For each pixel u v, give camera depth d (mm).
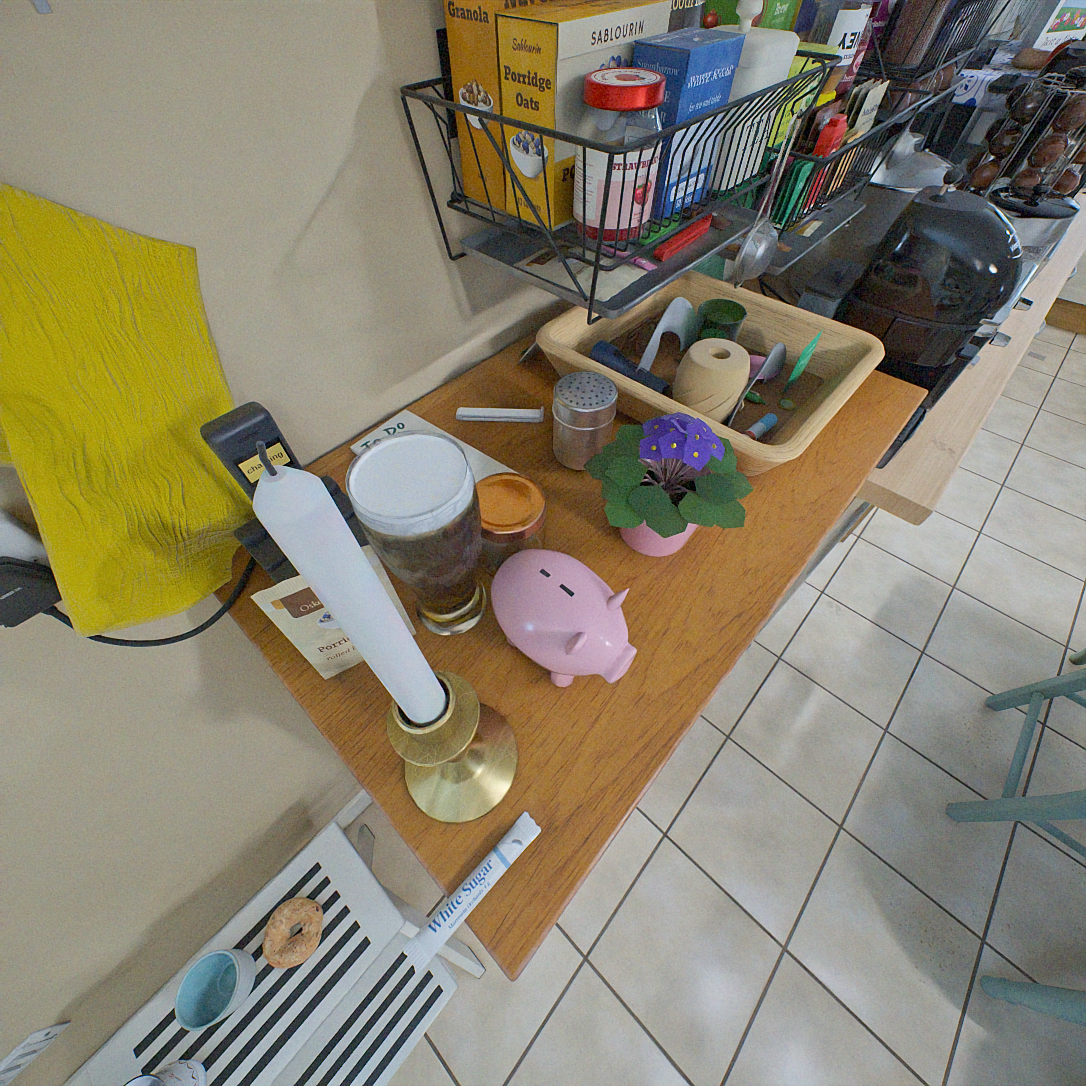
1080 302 2530
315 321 488
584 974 1096
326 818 1178
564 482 543
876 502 785
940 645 1564
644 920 1151
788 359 656
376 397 596
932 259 585
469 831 341
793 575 466
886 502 774
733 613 442
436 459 319
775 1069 1008
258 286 433
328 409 555
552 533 499
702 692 399
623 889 1187
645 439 398
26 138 298
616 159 385
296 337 483
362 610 153
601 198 409
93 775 595
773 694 1472
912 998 1071
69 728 536
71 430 333
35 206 299
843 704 1453
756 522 506
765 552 483
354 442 586
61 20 285
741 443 486
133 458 372
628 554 483
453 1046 1030
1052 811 1035
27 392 309
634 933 1137
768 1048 1026
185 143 350
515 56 383
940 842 1243
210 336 419
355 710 392
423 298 568
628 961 1108
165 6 310
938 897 1176
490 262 523
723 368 518
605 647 341
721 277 1054
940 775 1336
